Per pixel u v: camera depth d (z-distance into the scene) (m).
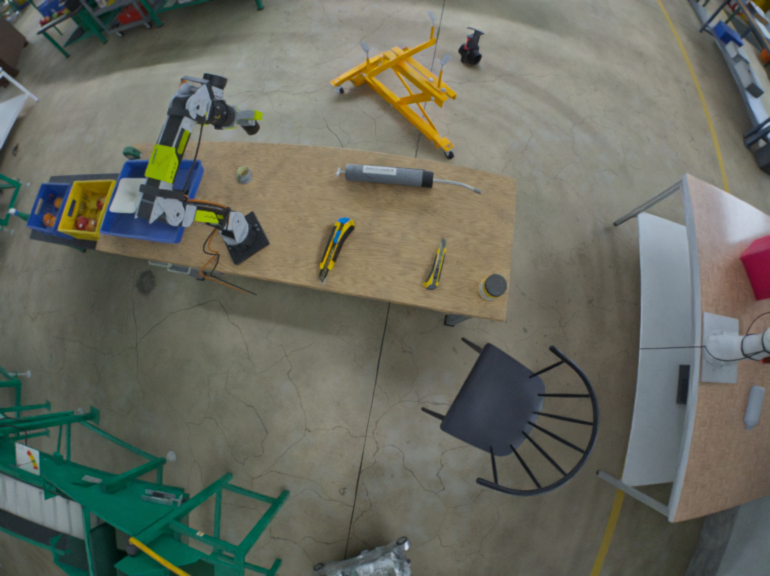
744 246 1.118
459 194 1.031
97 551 0.806
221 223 0.866
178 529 1.007
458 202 1.027
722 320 1.055
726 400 1.013
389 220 1.018
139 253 1.011
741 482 0.946
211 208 0.739
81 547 0.906
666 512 1.012
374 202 1.027
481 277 0.992
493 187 1.035
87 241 1.339
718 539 1.332
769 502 1.040
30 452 0.890
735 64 1.992
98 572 0.777
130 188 1.010
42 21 1.585
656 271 1.580
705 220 1.133
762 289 1.018
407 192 1.032
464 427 1.256
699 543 1.488
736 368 1.023
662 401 1.474
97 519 0.992
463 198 1.029
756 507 1.129
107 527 0.898
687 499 0.954
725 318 1.056
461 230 1.013
